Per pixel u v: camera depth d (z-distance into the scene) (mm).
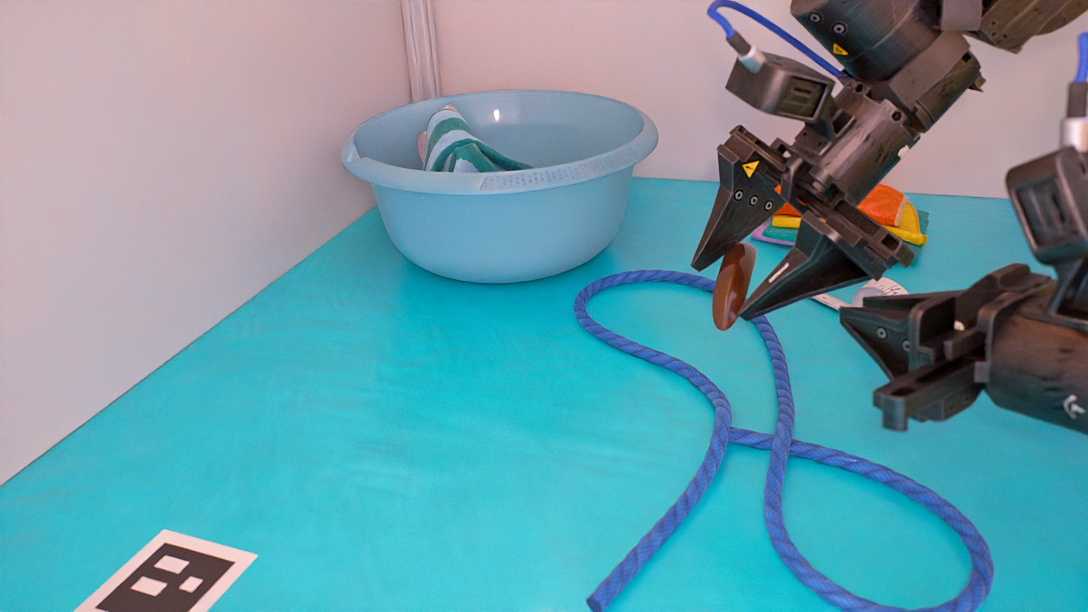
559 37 1040
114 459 607
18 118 570
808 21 492
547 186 718
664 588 477
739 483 554
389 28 1032
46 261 602
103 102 635
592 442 600
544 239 774
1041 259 366
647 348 690
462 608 471
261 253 836
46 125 591
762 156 564
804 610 459
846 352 692
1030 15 471
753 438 580
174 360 729
